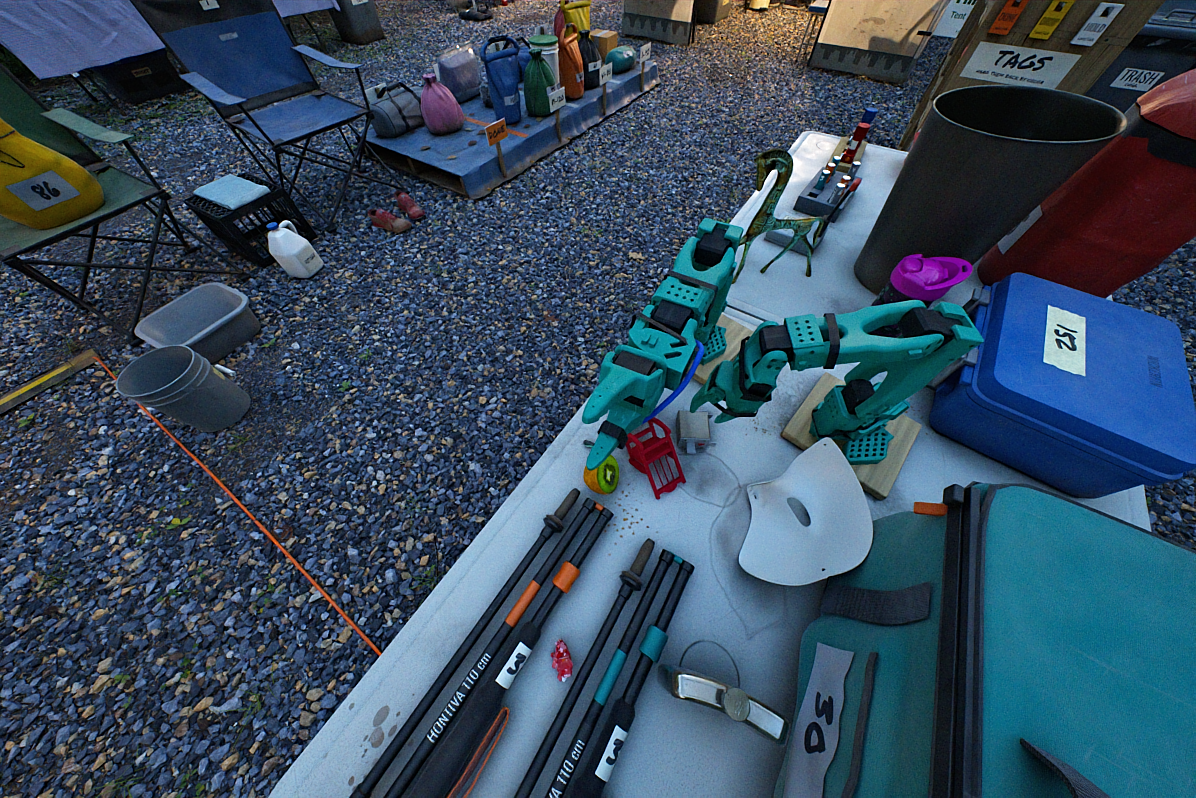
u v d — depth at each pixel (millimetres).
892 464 532
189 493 1292
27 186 1386
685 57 3914
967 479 536
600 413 246
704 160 2645
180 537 1209
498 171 2437
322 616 1082
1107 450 451
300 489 1304
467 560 478
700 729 385
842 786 269
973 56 1389
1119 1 1163
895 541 368
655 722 389
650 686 405
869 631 336
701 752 376
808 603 449
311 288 1902
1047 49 1293
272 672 993
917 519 367
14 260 1323
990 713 224
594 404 246
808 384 631
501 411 1473
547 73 2548
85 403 1505
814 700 338
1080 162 517
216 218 1761
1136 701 228
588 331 1710
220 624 1072
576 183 2483
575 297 1850
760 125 2966
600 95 2951
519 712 394
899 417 576
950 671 247
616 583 462
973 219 581
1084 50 1255
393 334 1719
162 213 1584
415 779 366
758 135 2871
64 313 1806
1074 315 541
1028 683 230
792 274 793
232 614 1085
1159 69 2423
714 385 457
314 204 2345
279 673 1010
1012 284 584
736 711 288
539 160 2665
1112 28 1201
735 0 5375
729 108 3176
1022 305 554
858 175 1030
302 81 2149
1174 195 536
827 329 384
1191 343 1652
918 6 3050
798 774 306
